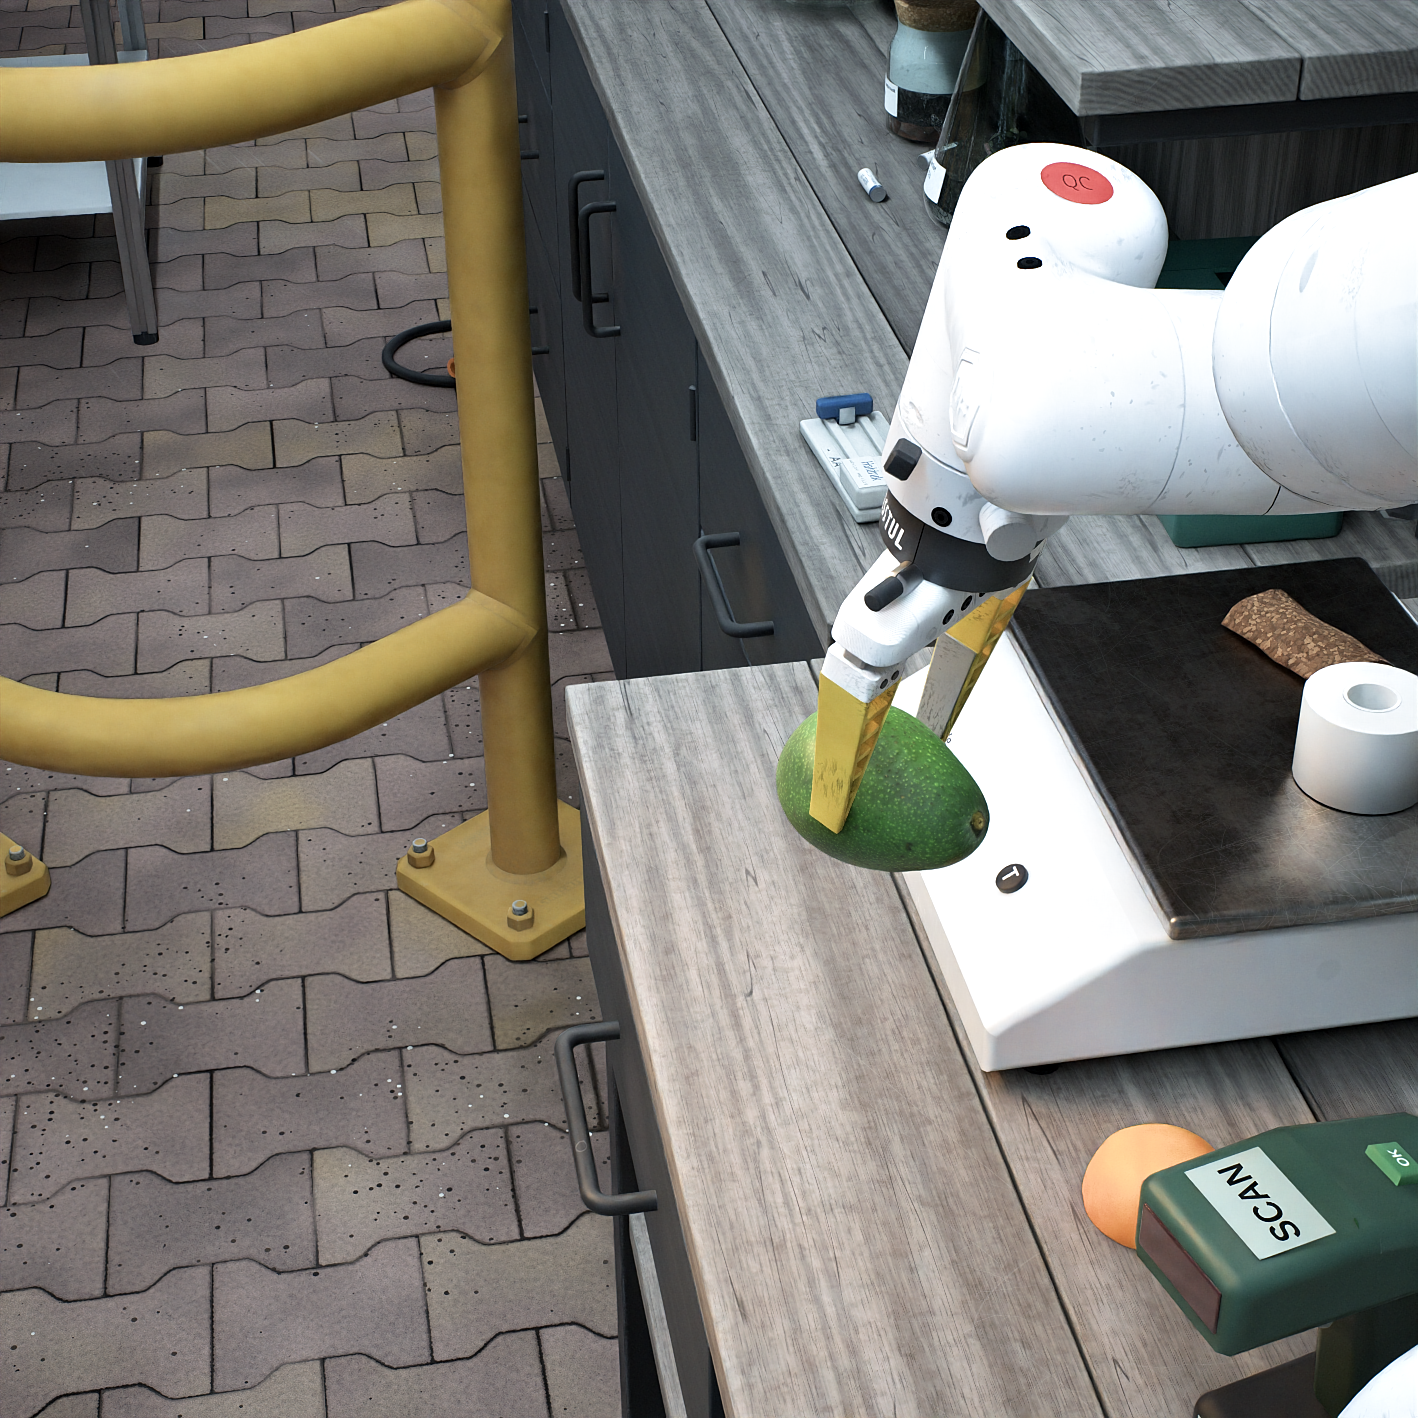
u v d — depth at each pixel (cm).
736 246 213.5
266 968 272.2
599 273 272.8
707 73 251.7
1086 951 120.2
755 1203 115.9
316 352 407.4
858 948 131.9
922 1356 108.0
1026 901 124.9
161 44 541.9
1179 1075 123.2
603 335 258.9
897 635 92.0
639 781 145.2
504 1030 263.1
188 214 458.7
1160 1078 123.0
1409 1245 91.9
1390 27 148.8
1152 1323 109.5
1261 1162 94.3
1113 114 145.4
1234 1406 102.5
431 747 308.7
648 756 147.4
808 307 202.5
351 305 423.4
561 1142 248.5
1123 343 77.5
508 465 251.3
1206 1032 122.5
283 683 246.9
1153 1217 93.3
